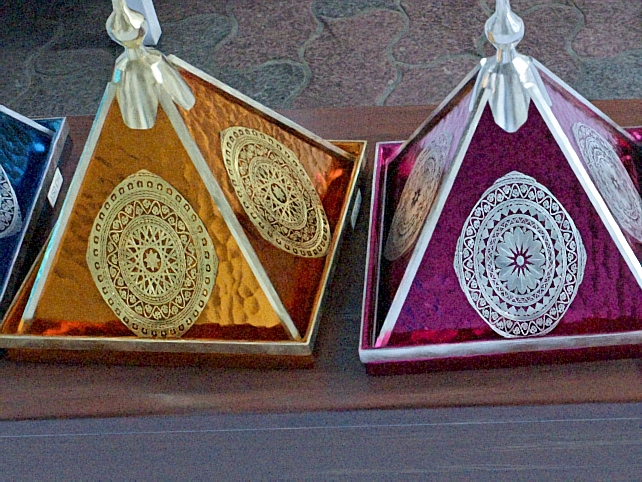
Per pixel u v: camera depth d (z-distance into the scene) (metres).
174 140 0.644
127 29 0.615
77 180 0.649
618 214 0.684
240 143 0.687
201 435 0.680
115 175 0.651
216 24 1.496
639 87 1.375
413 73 1.406
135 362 0.676
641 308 0.669
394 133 0.835
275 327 0.670
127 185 0.653
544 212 0.652
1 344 0.669
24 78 1.417
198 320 0.671
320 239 0.726
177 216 0.656
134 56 0.632
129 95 0.635
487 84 0.634
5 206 0.744
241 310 0.668
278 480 0.712
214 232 0.657
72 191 0.651
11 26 1.508
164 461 0.697
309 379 0.669
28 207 0.749
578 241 0.658
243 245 0.653
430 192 0.673
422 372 0.668
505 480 0.717
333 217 0.749
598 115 0.731
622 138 0.770
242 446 0.688
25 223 0.737
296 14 1.509
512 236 0.654
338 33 1.474
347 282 0.726
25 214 0.759
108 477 0.707
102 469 0.701
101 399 0.661
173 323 0.673
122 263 0.665
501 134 0.642
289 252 0.692
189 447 0.688
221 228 0.656
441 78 1.397
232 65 1.428
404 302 0.661
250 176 0.685
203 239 0.658
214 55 1.448
